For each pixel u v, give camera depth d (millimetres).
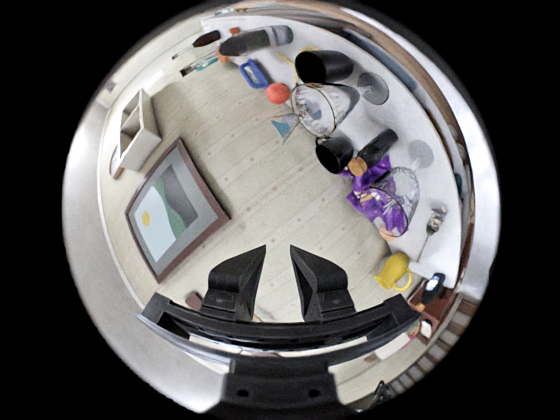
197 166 430
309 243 452
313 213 454
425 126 111
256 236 441
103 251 280
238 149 441
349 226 462
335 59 114
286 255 447
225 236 435
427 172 162
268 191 446
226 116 439
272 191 446
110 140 363
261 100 448
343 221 461
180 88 420
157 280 384
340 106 117
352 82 177
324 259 89
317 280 64
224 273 65
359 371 476
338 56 113
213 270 65
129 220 379
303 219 452
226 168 438
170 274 414
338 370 460
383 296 474
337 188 461
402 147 192
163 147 418
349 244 461
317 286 62
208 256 429
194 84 427
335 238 458
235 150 440
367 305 468
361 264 465
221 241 434
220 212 410
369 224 468
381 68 99
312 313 63
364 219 467
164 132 418
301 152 454
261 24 122
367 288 467
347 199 463
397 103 133
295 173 452
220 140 437
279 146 450
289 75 292
